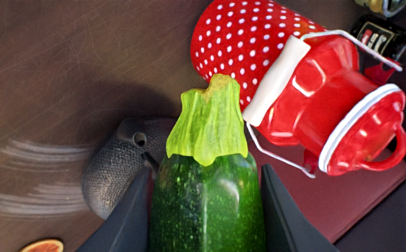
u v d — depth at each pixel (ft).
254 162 0.323
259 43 0.944
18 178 1.135
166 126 1.138
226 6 1.076
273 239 0.292
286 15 0.984
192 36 1.162
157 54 1.143
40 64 0.932
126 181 1.089
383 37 1.611
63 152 1.176
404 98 0.849
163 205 0.299
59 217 1.381
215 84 0.294
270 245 0.307
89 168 1.086
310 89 0.867
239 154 0.304
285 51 0.798
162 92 1.269
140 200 0.298
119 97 1.165
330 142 0.816
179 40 1.159
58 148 1.153
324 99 0.849
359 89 0.824
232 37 1.013
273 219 0.287
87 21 0.931
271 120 0.930
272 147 3.056
